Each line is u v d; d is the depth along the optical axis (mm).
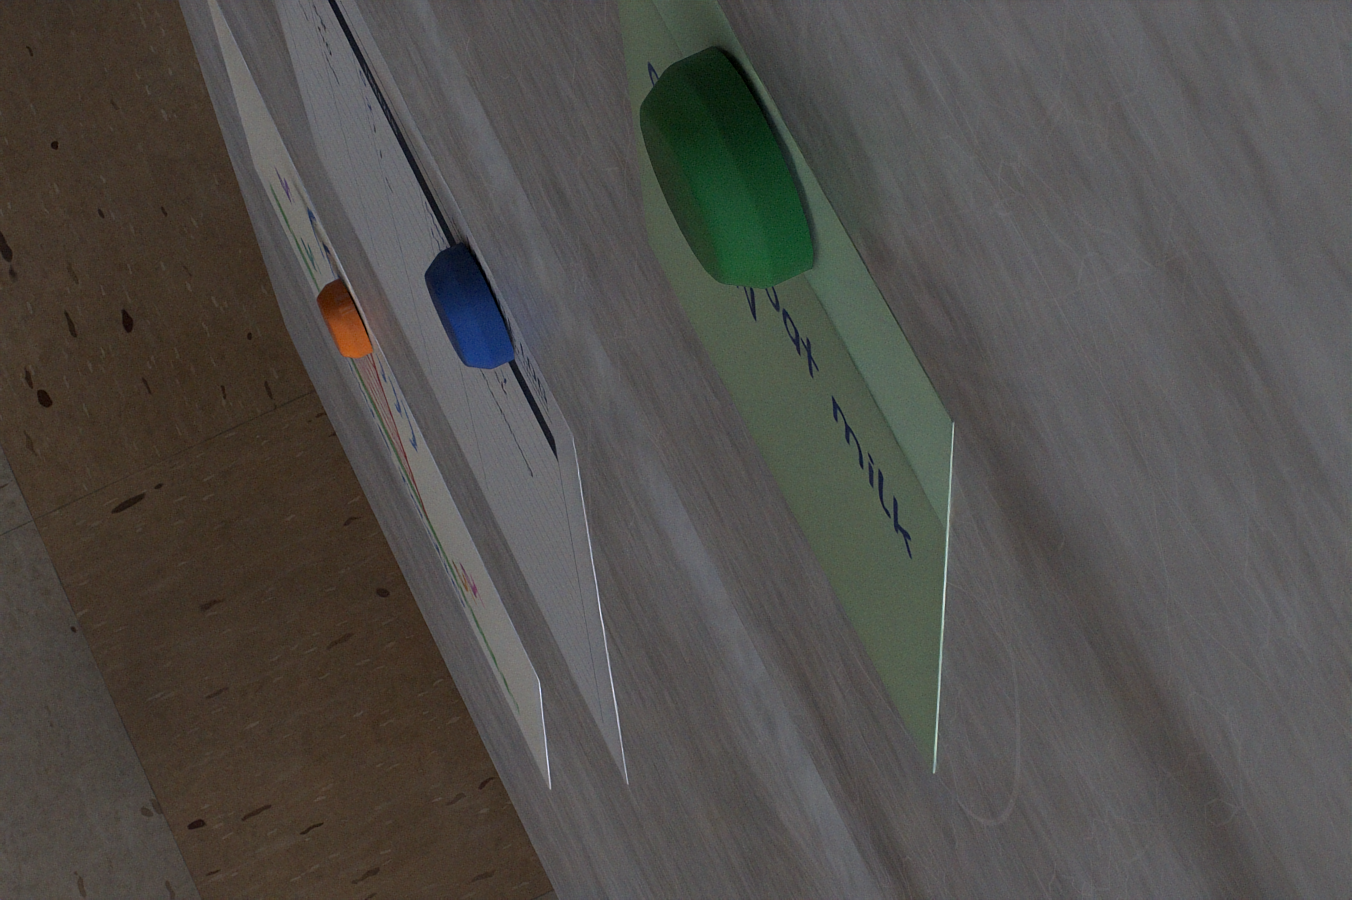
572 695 1047
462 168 711
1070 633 363
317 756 1863
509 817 1851
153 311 1943
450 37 636
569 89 527
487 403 884
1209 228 259
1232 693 311
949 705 450
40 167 1971
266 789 1857
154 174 1968
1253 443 272
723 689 676
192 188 1966
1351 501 254
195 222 1959
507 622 1171
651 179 488
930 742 473
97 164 1971
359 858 1845
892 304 376
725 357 495
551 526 865
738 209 392
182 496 1909
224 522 1904
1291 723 296
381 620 1886
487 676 1438
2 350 1936
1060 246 301
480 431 940
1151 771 355
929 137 328
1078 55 271
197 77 1987
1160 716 341
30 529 1903
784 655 575
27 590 1892
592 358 660
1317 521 265
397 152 822
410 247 899
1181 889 366
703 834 846
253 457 1915
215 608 1889
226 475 1912
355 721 1868
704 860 873
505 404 840
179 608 1889
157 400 1926
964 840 484
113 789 1858
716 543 594
